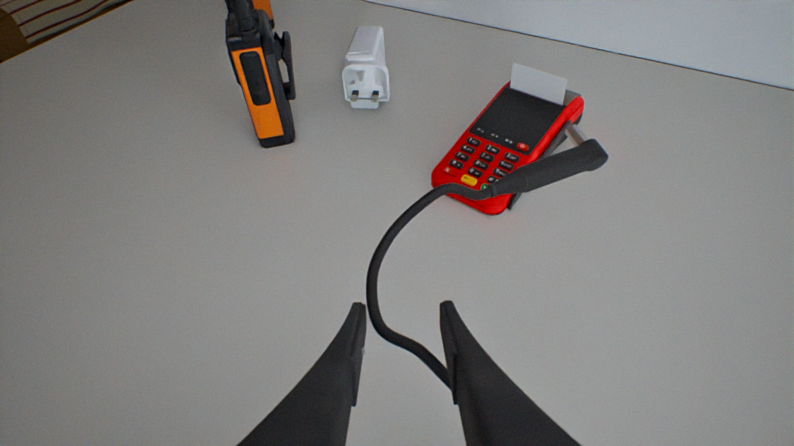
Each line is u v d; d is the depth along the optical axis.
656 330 0.357
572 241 0.419
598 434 0.309
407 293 0.390
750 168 0.470
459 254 0.415
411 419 0.322
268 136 0.517
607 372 0.337
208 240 0.440
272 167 0.506
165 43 0.712
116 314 0.390
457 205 0.455
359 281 0.401
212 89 0.617
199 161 0.519
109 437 0.323
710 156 0.485
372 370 0.347
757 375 0.330
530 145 0.459
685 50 0.587
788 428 0.306
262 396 0.337
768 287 0.378
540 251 0.413
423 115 0.556
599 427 0.312
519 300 0.381
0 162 0.535
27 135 0.568
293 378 0.345
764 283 0.380
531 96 0.495
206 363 0.357
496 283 0.393
